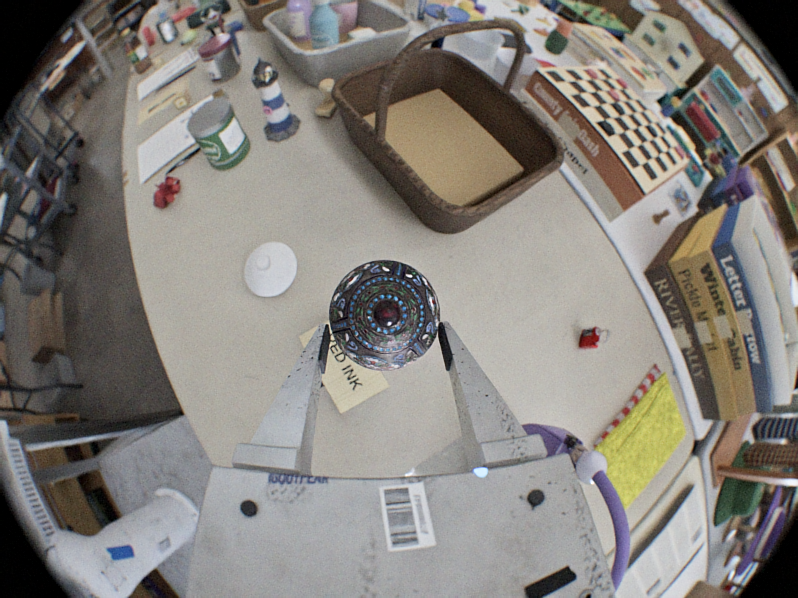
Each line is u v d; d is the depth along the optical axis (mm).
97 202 1139
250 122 461
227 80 483
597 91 416
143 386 1002
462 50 536
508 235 451
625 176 388
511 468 93
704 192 548
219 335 386
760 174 1004
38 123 540
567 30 494
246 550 62
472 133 452
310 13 418
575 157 466
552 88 410
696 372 415
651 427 380
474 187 429
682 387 437
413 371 401
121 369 999
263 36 529
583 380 417
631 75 494
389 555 68
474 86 429
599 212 482
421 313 159
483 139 451
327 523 75
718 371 356
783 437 226
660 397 392
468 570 63
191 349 378
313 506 79
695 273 356
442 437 387
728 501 344
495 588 57
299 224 427
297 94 481
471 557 67
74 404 903
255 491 80
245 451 103
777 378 216
